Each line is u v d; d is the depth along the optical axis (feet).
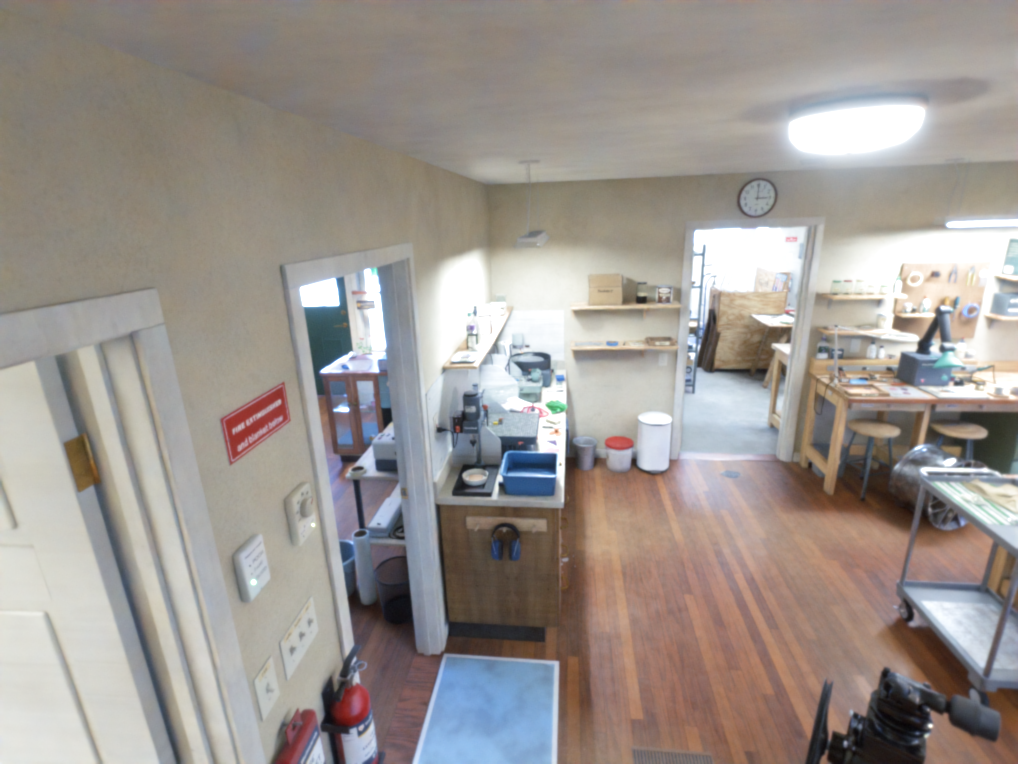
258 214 3.748
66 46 2.316
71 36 2.339
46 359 2.660
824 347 14.161
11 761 3.536
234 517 3.485
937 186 12.950
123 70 2.612
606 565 11.209
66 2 2.026
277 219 3.992
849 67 3.428
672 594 10.290
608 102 4.233
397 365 7.509
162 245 2.864
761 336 23.360
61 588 3.023
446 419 9.395
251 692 3.675
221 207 3.349
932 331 12.915
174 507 2.955
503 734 7.618
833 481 13.477
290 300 4.102
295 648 4.151
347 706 4.684
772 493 13.780
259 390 3.764
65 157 2.312
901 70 3.558
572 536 12.262
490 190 14.229
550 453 9.156
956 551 11.236
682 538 12.033
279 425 4.010
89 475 2.886
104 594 3.010
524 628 9.213
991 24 2.687
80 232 2.384
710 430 17.847
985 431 12.697
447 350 9.578
